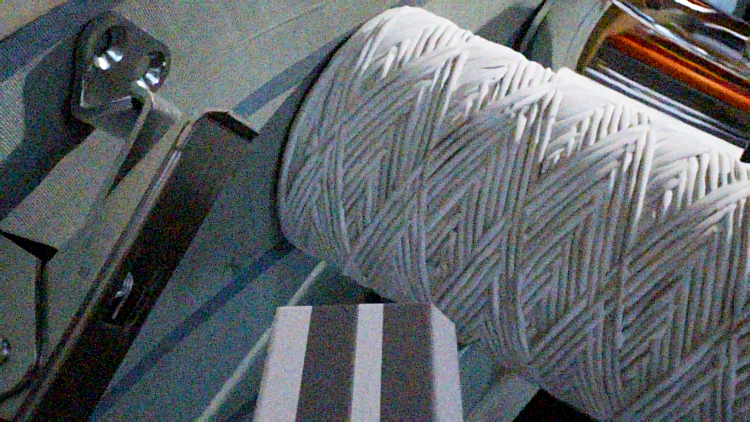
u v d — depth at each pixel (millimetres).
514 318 259
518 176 256
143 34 212
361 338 104
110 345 205
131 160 205
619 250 247
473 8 329
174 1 220
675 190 251
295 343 104
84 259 197
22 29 193
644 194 250
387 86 270
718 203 248
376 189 268
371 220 270
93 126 210
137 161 206
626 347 247
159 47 218
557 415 2220
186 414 300
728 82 339
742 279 239
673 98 341
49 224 222
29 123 203
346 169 271
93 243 197
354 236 276
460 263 261
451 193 260
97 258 196
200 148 200
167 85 230
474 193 258
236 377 314
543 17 362
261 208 284
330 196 274
